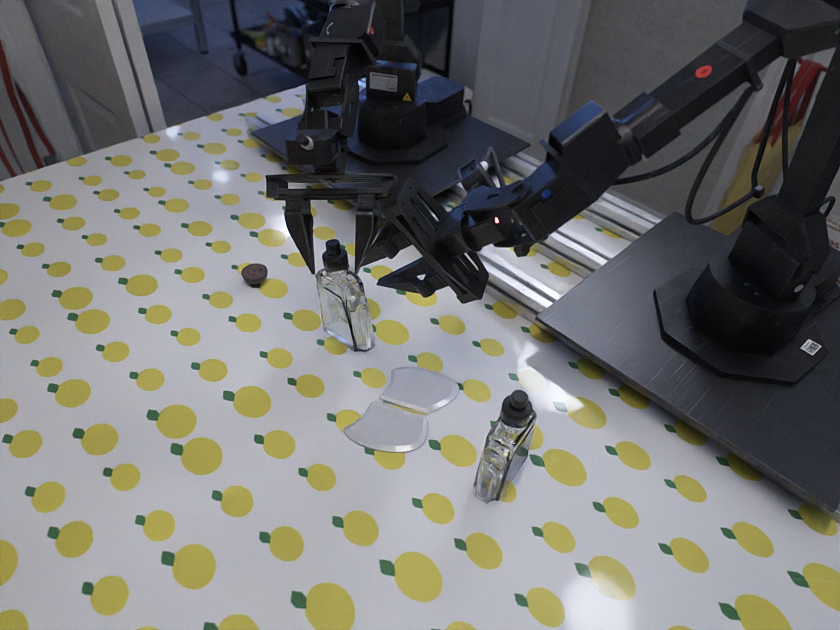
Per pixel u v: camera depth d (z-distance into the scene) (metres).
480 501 0.638
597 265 0.886
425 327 0.827
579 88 2.297
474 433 0.701
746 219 0.723
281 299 0.857
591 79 2.241
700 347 0.742
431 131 1.135
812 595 0.579
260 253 0.932
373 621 0.546
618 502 0.643
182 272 0.892
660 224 0.952
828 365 0.740
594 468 0.673
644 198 2.301
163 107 3.055
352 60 0.679
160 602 0.551
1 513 0.607
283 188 0.698
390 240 0.611
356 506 0.628
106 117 1.325
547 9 2.126
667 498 0.649
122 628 0.533
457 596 0.565
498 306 0.864
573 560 0.595
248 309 0.839
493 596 0.566
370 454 0.675
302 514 0.619
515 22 2.240
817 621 0.561
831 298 0.821
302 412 0.713
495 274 0.854
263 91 3.242
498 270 0.861
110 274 0.882
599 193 0.531
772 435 0.659
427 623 0.546
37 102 1.396
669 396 0.694
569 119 0.522
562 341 0.813
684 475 0.671
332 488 0.642
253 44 3.149
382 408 0.718
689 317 0.781
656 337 0.764
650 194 2.274
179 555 0.583
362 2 0.697
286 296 0.862
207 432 0.688
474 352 0.796
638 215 0.984
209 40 3.760
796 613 0.566
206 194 1.047
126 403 0.713
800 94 1.550
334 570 0.578
